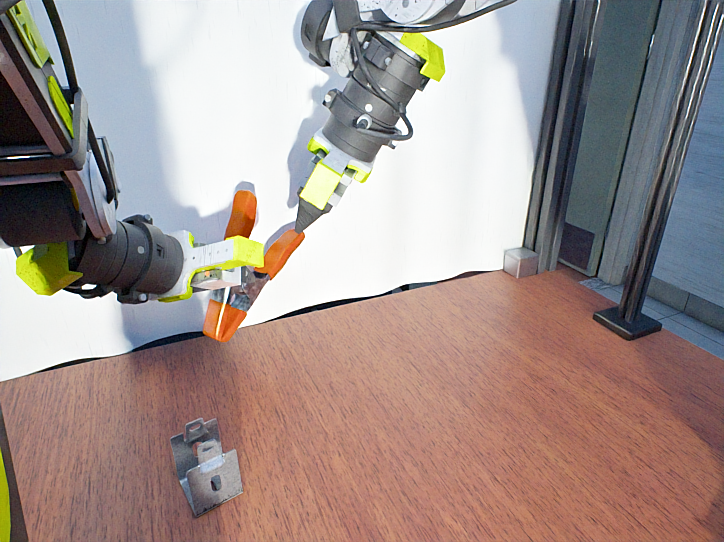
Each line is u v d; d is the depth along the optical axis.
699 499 0.400
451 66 0.627
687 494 0.404
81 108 0.259
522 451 0.447
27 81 0.200
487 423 0.480
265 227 0.606
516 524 0.380
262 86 0.541
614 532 0.374
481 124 0.690
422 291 0.732
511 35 0.645
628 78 2.008
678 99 0.518
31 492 0.409
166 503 0.399
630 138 2.096
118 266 0.379
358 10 0.376
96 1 0.457
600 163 2.206
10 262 0.507
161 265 0.405
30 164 0.249
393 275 0.730
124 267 0.383
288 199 0.613
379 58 0.383
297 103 0.572
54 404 0.508
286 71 0.551
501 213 0.755
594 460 0.437
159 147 0.529
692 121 0.522
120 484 0.416
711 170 1.873
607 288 2.287
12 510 0.121
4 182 0.270
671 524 0.380
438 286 0.747
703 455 0.442
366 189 0.647
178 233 0.442
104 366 0.567
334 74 0.576
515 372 0.553
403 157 0.659
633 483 0.415
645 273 0.598
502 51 0.653
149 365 0.569
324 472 0.427
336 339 0.616
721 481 0.416
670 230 2.068
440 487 0.412
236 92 0.527
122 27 0.473
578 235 2.395
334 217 0.653
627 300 0.627
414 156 0.668
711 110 1.835
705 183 1.902
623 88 2.037
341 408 0.501
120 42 0.478
